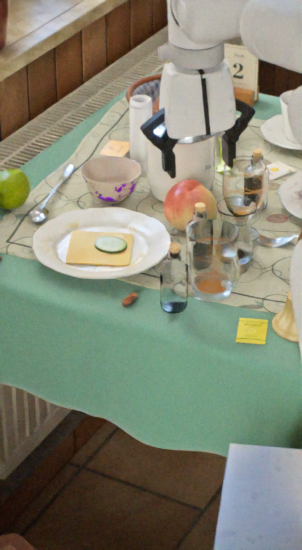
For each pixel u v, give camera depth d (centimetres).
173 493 273.8
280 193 219.1
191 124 188.6
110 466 280.9
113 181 224.4
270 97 255.7
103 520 267.0
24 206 219.7
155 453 284.5
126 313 193.4
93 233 210.5
